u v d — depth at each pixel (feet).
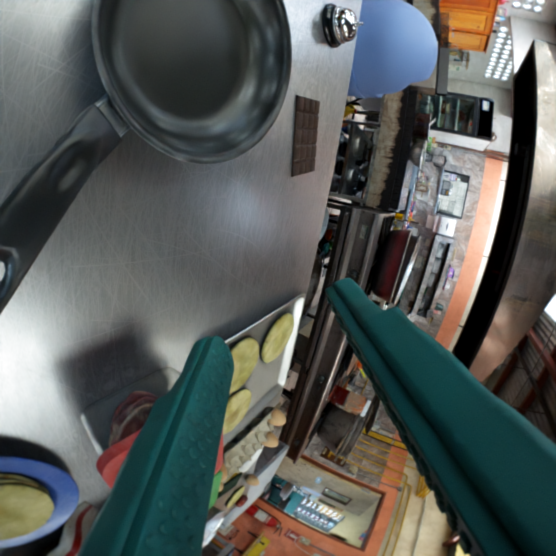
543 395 4.856
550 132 4.112
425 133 5.492
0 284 0.238
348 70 1.549
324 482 7.932
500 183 10.170
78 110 0.407
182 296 0.812
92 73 0.405
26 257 0.270
